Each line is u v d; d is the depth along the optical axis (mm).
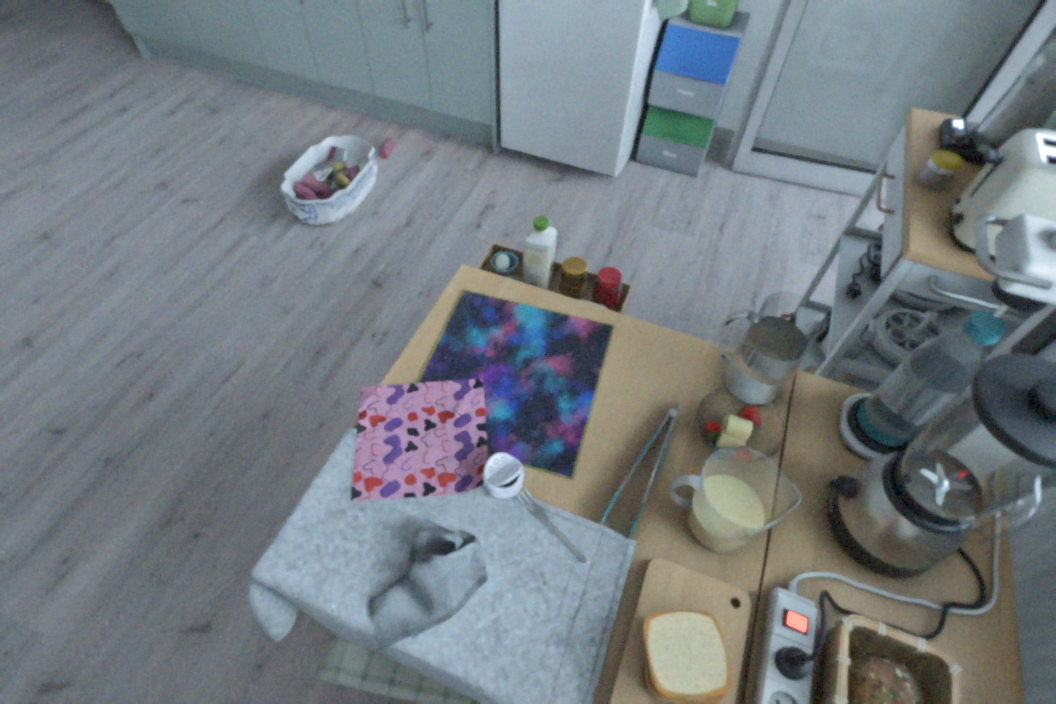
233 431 1824
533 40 2202
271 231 2373
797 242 2402
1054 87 1177
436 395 1037
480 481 918
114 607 1510
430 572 814
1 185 2508
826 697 730
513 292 1194
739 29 2276
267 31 2679
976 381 638
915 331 1447
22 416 1839
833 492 914
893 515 787
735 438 958
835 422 1023
